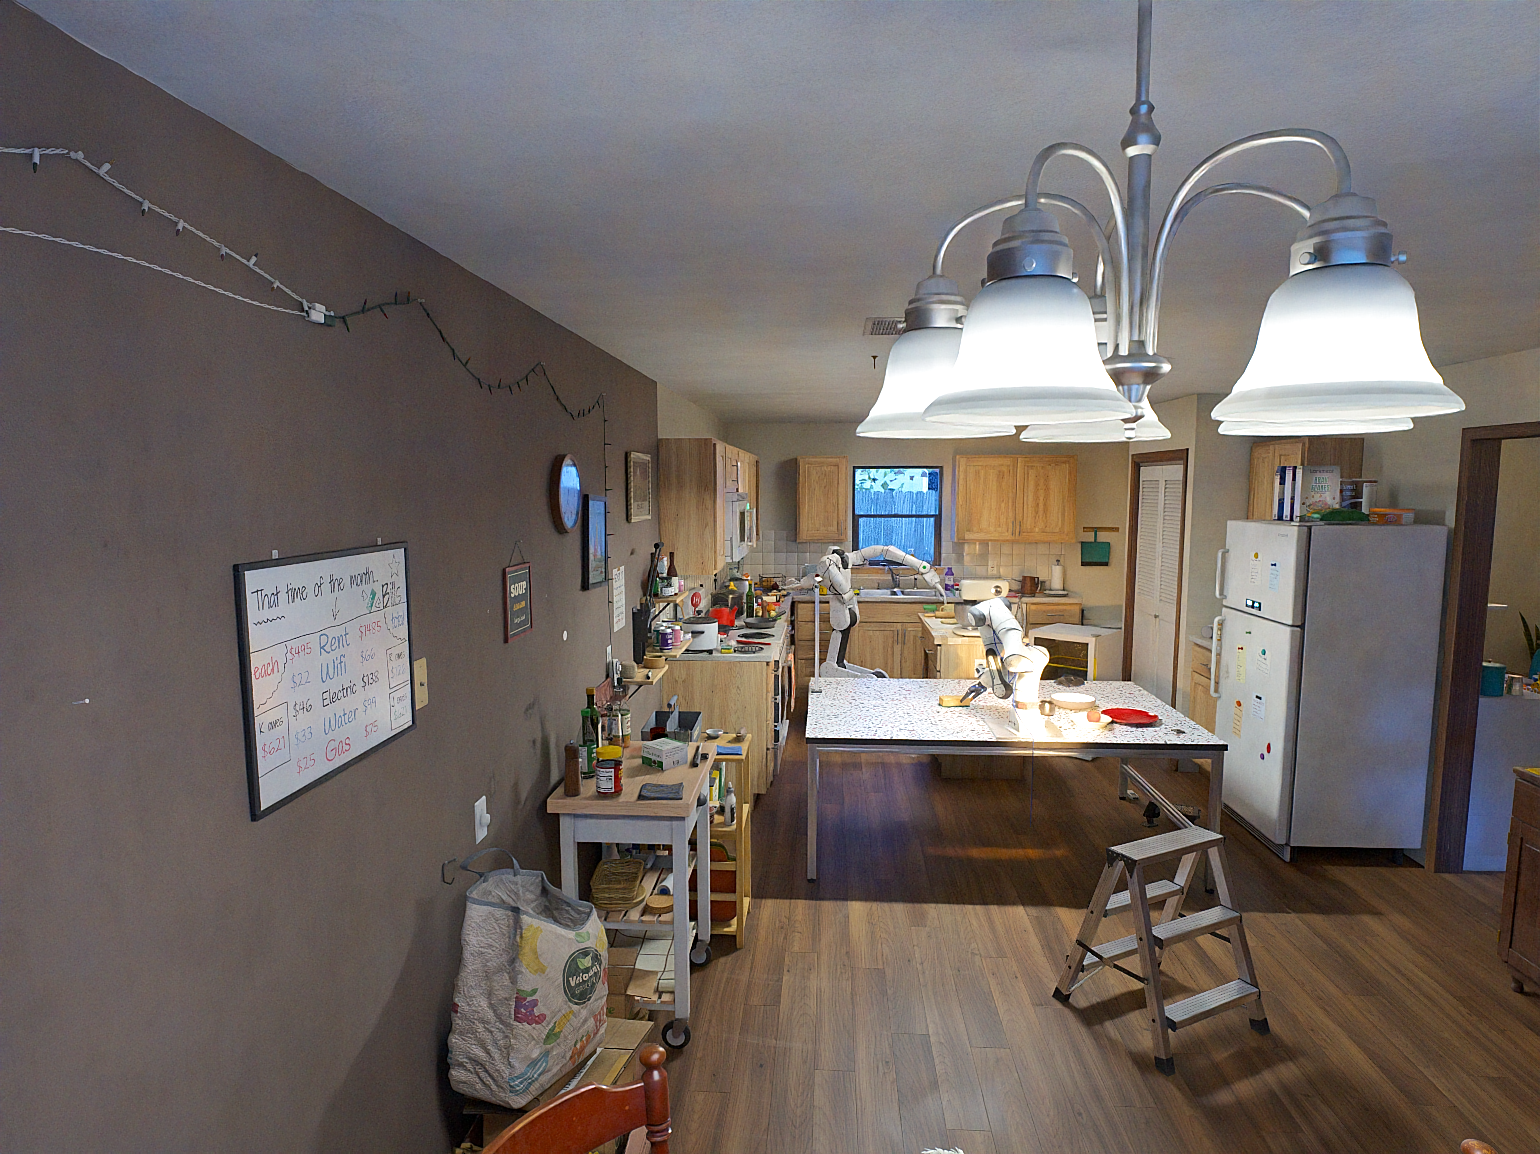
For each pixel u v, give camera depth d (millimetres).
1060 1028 3081
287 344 1572
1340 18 1080
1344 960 3504
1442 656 4252
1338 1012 3156
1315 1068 2852
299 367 1608
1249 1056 2918
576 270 2372
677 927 2910
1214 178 1656
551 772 3100
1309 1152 2488
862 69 1224
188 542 1331
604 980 2344
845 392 5518
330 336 1708
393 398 1959
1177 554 5987
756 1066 2886
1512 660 7950
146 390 1245
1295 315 676
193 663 1343
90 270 1146
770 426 8232
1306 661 4275
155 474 1263
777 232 2020
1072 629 6315
